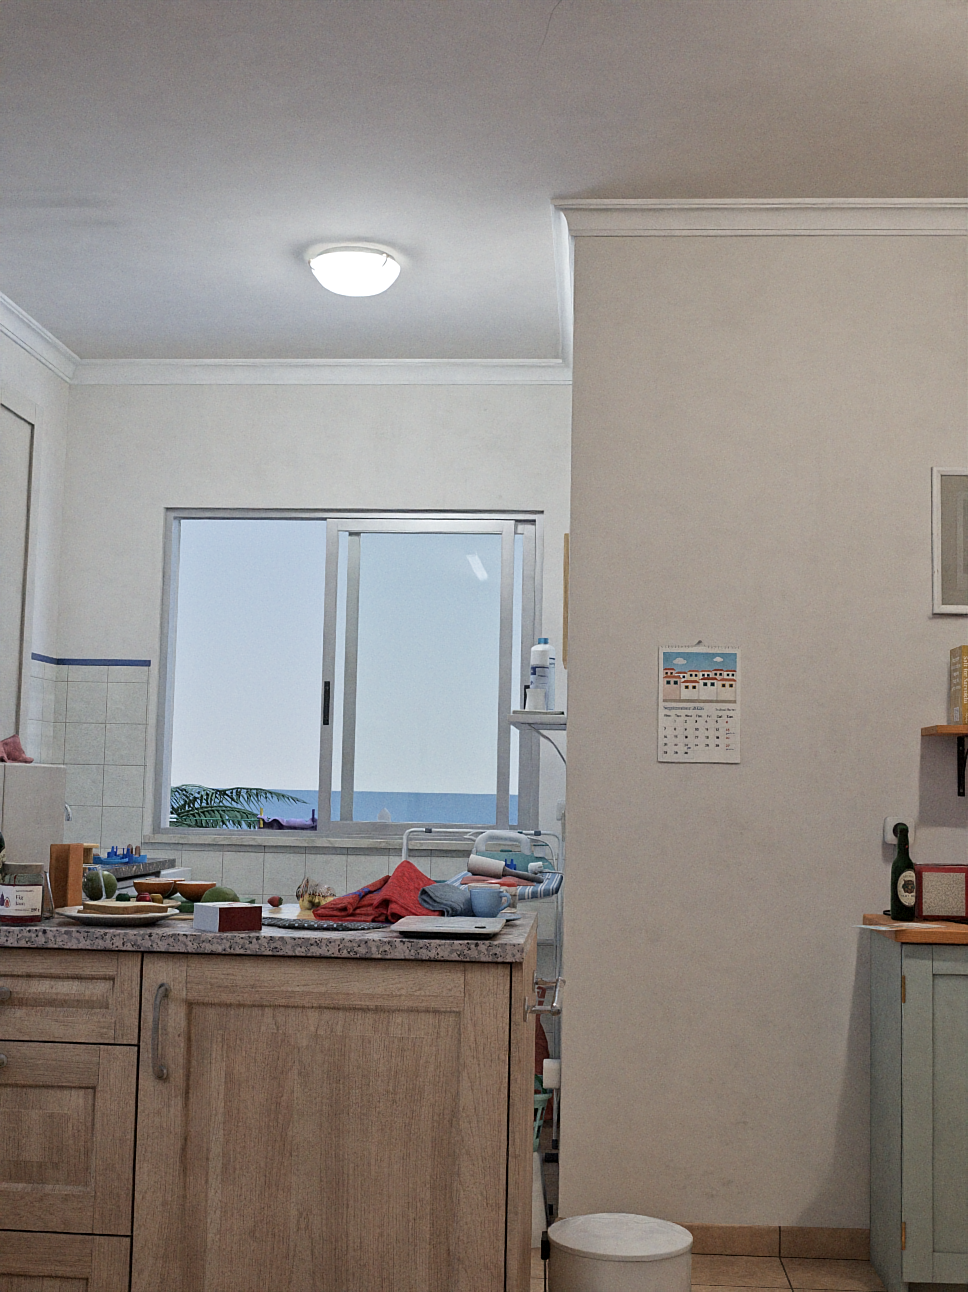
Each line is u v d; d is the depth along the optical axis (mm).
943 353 4015
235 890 5528
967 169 3805
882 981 3697
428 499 5622
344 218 4233
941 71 3292
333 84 3420
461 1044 2376
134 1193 2401
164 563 5698
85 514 5707
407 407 5661
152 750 5603
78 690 5640
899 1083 3471
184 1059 2403
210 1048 2403
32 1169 2406
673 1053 3890
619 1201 3864
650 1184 3863
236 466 5684
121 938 2409
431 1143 2364
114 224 4311
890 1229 3541
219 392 5717
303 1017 2401
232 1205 2376
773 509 4007
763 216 4060
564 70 3331
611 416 4060
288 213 4204
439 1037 2381
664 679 3979
